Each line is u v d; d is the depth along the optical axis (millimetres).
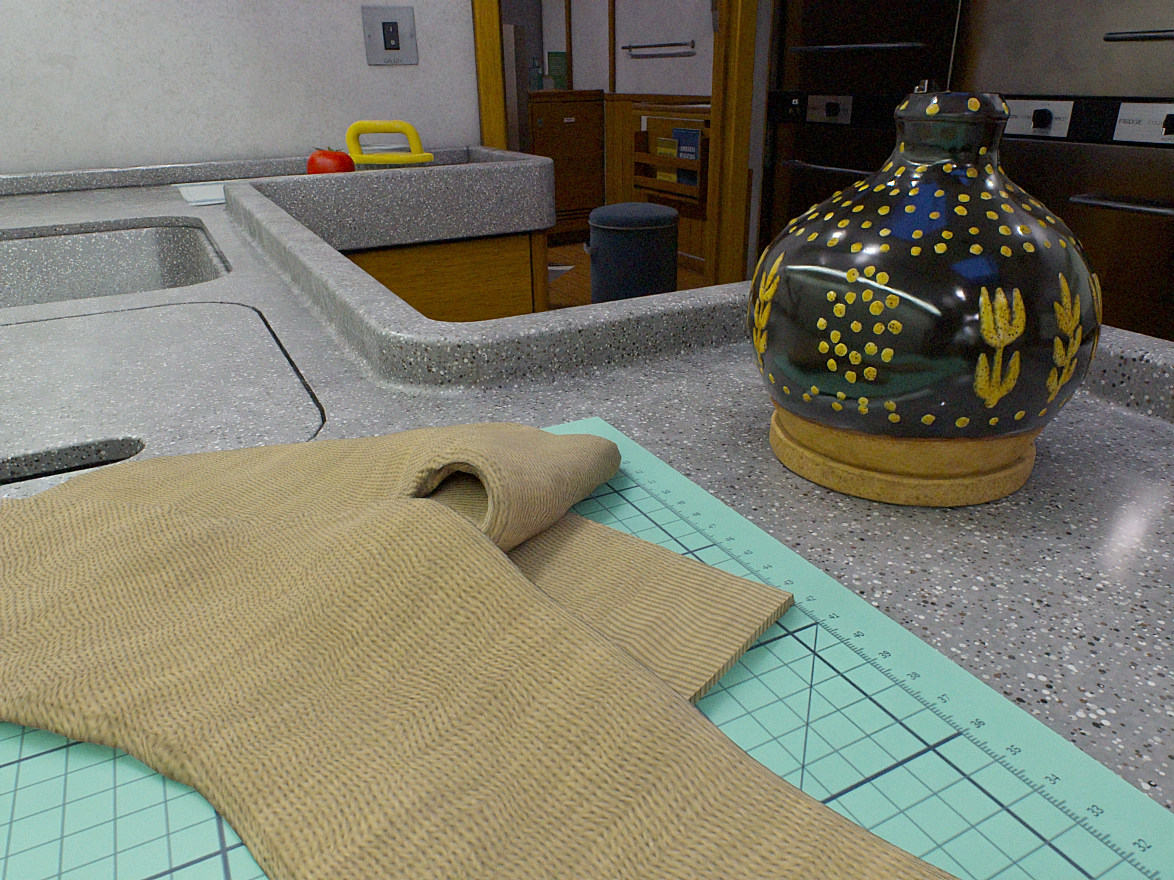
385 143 1437
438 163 1469
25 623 229
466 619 214
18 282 943
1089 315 282
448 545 228
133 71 1233
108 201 1119
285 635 221
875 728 201
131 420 399
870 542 285
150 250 994
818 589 255
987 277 268
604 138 4467
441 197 1170
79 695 201
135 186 1269
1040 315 269
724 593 240
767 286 312
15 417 406
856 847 161
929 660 223
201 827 177
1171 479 324
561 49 4684
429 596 220
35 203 1114
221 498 295
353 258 1158
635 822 165
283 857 162
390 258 1182
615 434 366
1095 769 188
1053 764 189
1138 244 1151
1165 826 174
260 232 778
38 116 1200
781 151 1742
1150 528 291
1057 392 285
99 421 399
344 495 299
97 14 1190
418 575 224
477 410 403
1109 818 176
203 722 195
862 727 201
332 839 165
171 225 997
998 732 199
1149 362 371
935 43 1367
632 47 3940
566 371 441
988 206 281
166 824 178
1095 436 363
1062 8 1175
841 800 181
